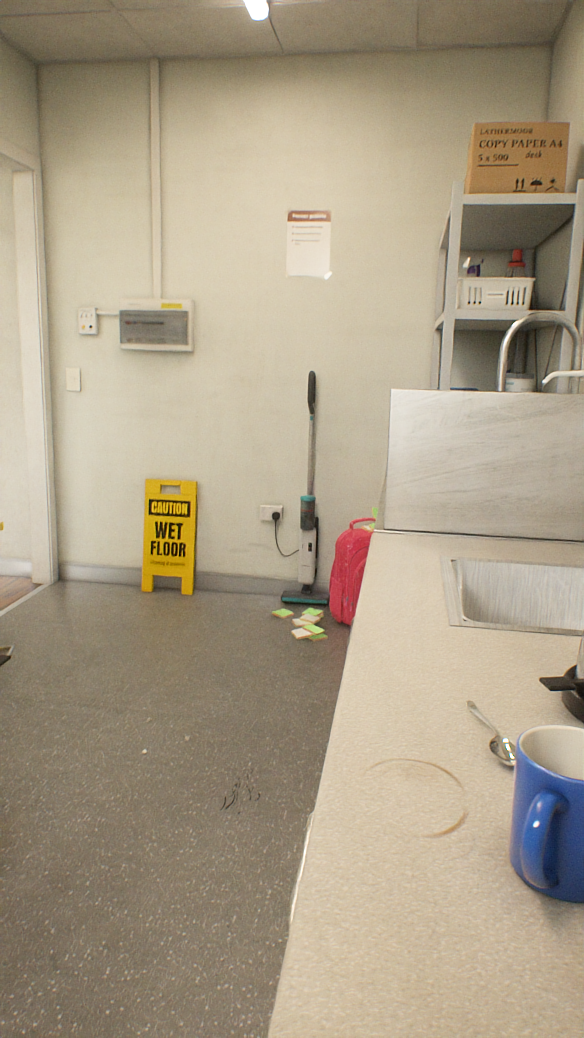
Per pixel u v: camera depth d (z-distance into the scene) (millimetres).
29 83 3556
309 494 3764
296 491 3844
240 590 3995
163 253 3704
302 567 3808
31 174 3630
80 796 2156
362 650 948
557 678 781
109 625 3488
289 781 2256
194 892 1785
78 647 3224
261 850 1941
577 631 1025
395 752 707
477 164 2464
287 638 3381
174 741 2470
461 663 915
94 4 2984
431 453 1545
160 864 1880
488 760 697
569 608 1353
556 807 489
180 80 3525
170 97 3548
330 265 3588
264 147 3526
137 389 3870
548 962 465
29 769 2287
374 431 3717
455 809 620
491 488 1540
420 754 704
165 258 3708
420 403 1528
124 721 2595
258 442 3824
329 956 466
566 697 801
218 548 3978
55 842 1953
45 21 3149
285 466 3827
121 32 3242
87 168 3679
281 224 3585
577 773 567
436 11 2974
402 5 2929
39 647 3215
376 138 3439
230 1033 1419
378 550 1432
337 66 3404
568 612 1355
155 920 1695
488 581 1369
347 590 3510
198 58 3492
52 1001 1479
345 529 3844
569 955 471
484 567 1366
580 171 2554
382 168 3461
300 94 3453
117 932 1658
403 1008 430
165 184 3634
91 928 1667
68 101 3628
